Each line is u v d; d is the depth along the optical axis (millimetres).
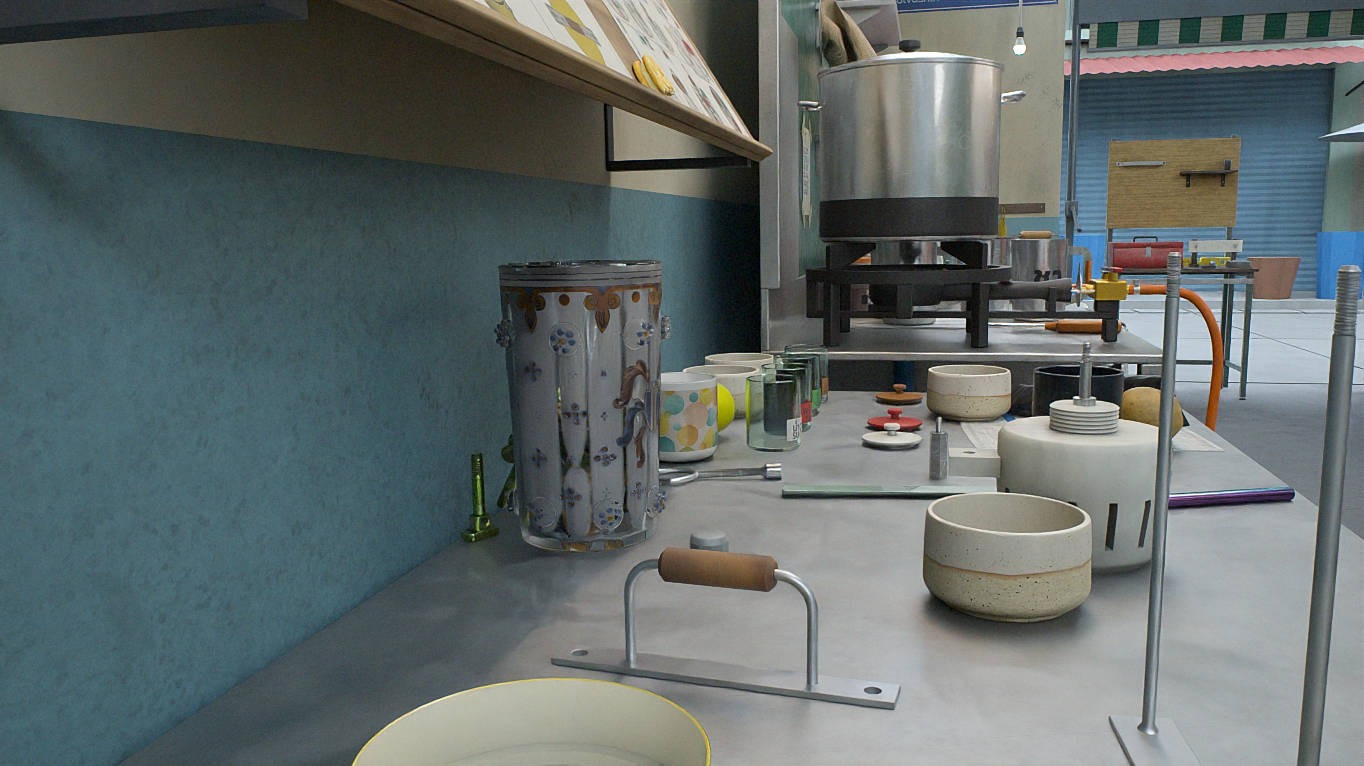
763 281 1640
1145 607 654
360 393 723
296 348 648
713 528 848
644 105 724
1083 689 540
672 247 1592
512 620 653
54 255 466
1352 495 3918
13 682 448
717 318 1941
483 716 465
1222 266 6278
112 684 504
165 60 531
